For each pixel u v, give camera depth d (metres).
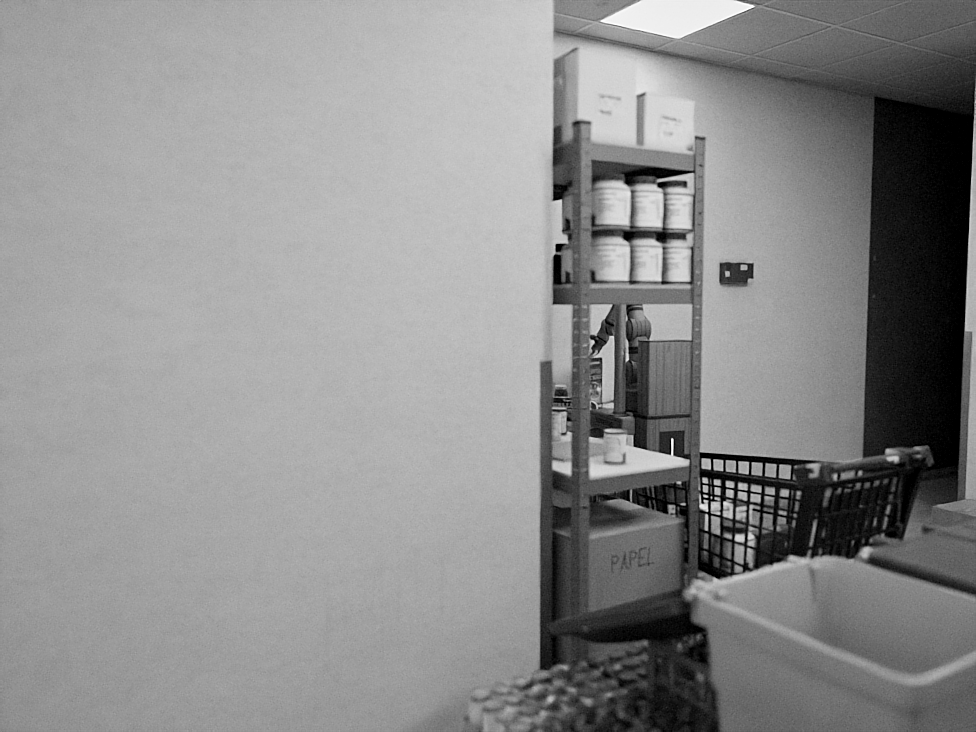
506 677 2.428
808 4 4.058
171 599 1.922
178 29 1.847
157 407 1.878
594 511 2.800
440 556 2.285
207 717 1.983
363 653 2.184
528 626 2.456
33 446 1.755
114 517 1.846
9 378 1.723
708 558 2.769
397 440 2.194
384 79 2.107
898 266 6.129
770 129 5.330
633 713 1.921
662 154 2.479
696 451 2.628
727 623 1.618
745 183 5.246
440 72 2.186
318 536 2.098
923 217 6.249
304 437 2.061
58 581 1.797
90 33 1.758
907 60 5.001
